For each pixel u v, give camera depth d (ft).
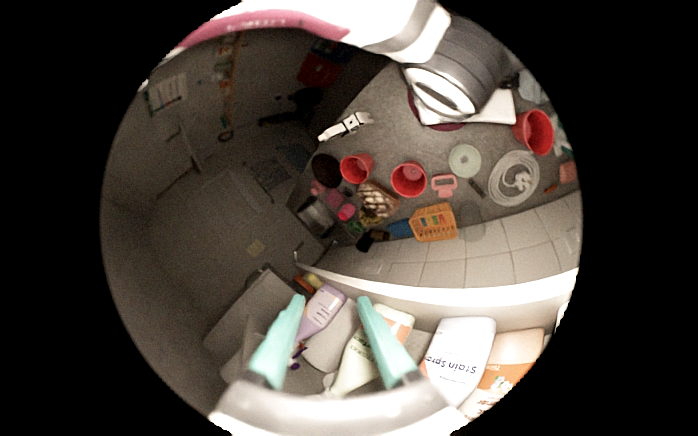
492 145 0.512
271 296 1.865
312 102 3.309
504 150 0.439
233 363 0.500
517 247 0.442
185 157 1.779
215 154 2.854
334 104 3.495
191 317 1.257
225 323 1.218
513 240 0.511
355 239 2.891
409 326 0.447
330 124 4.202
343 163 1.404
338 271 2.554
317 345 0.767
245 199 3.350
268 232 3.573
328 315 0.891
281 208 3.965
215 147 2.653
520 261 0.359
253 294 1.703
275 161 4.015
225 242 2.769
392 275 1.533
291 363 0.579
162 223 1.491
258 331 1.065
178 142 1.235
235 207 3.039
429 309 0.347
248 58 0.881
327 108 3.733
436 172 1.076
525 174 0.325
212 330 1.006
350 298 1.066
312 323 0.842
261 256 3.290
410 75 0.181
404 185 1.262
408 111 0.839
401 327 0.448
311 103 3.348
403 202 1.581
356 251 2.761
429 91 0.199
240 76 1.239
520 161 0.344
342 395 0.239
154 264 0.949
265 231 3.528
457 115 0.281
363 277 1.900
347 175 1.508
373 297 0.606
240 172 3.363
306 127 4.830
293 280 3.622
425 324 0.507
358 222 2.425
